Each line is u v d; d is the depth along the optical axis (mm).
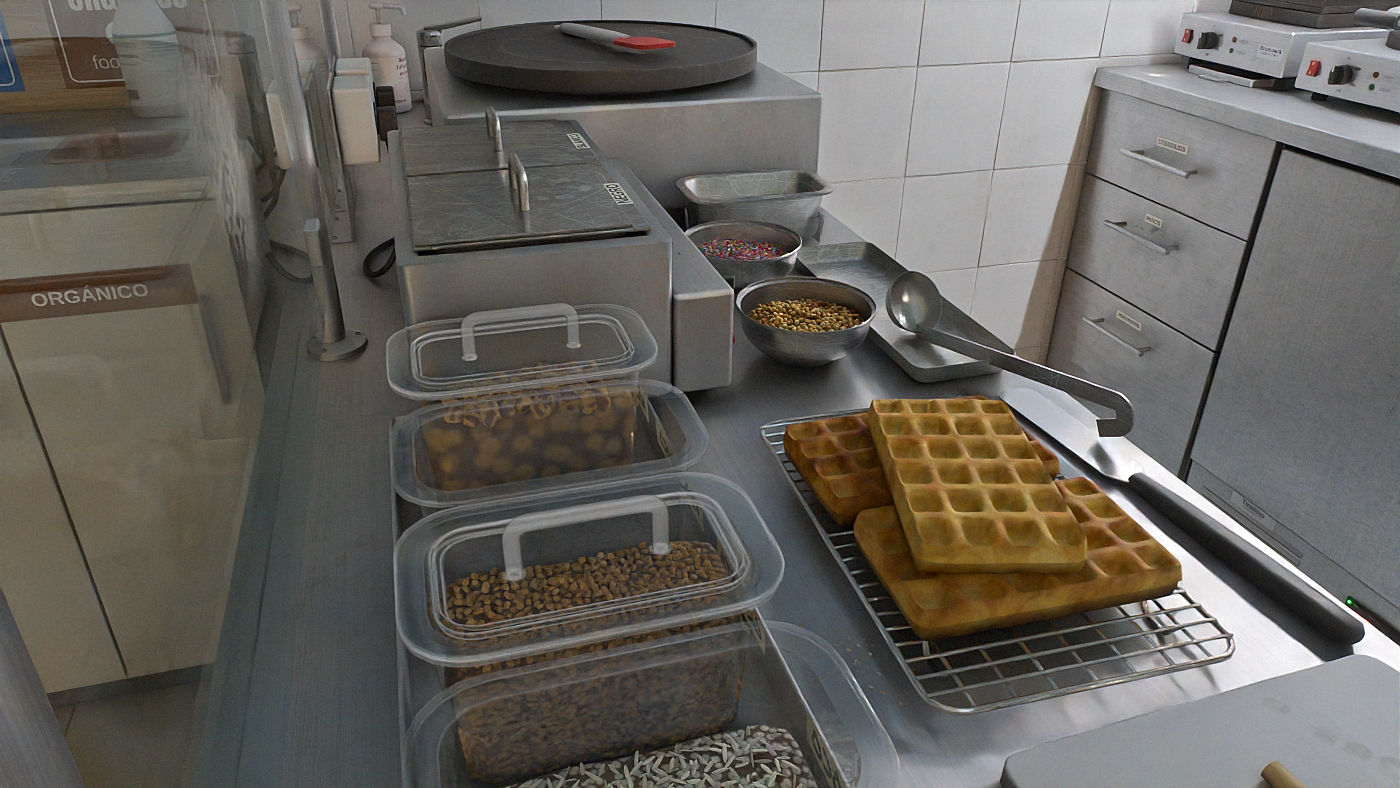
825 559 615
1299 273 1750
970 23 2024
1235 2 2079
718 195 1153
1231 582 598
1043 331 2472
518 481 653
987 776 469
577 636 402
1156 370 2132
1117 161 2166
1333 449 1729
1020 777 452
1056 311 2451
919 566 537
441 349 702
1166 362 2100
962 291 2338
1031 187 2257
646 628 413
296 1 930
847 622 564
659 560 493
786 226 1109
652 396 774
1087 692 517
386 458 715
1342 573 1757
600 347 709
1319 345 1729
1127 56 2171
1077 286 2354
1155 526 649
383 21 1705
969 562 530
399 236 717
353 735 488
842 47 1968
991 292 2364
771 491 681
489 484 644
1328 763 460
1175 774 454
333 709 503
